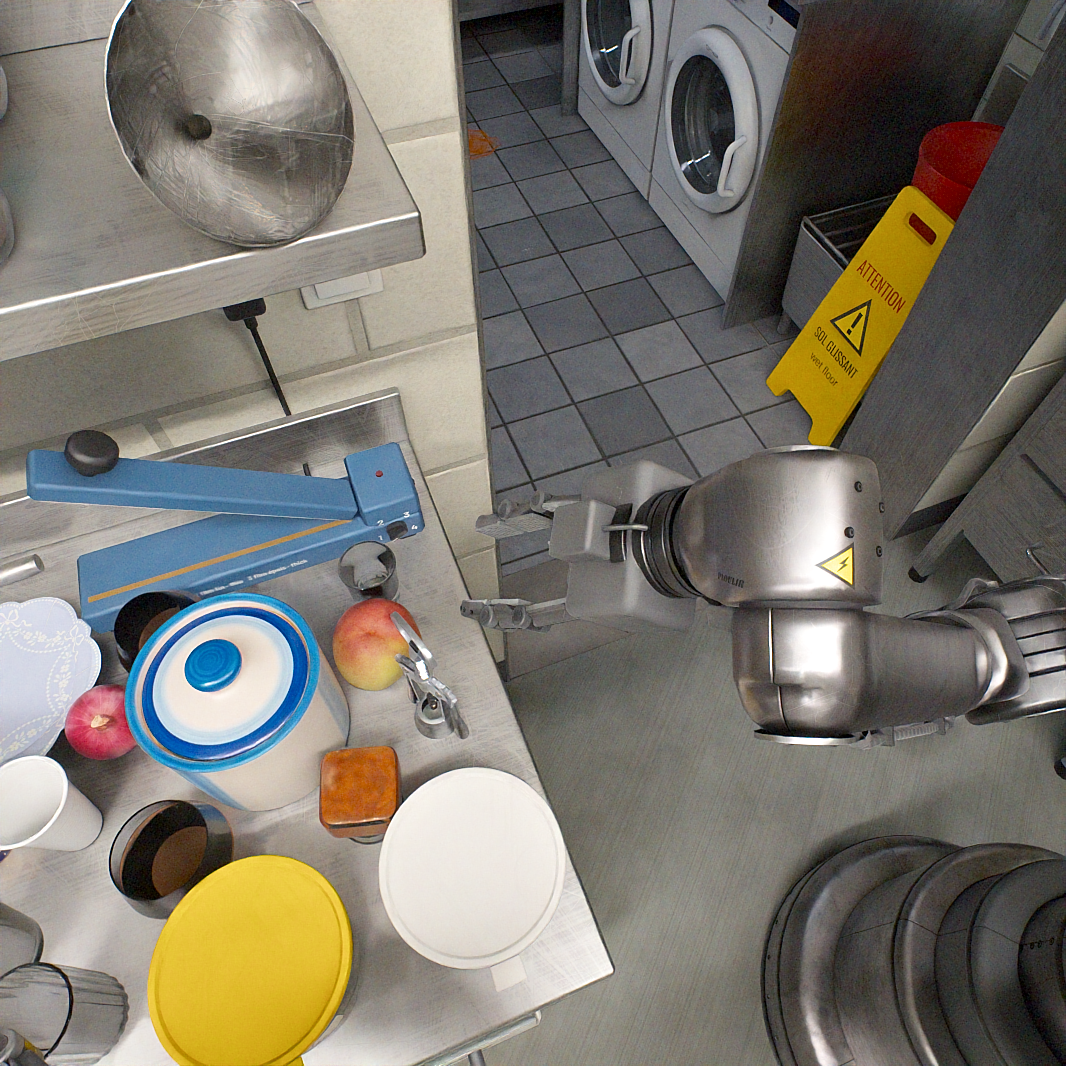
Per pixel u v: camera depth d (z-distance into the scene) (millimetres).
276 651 617
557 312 2340
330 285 718
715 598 410
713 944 1419
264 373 783
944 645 465
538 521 564
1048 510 1394
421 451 972
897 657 397
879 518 370
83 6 481
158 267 376
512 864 556
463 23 3327
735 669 380
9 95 461
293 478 747
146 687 606
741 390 2166
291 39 370
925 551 1758
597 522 445
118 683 746
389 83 605
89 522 825
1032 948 872
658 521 425
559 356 2240
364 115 449
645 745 1620
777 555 356
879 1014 1047
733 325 2295
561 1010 1364
